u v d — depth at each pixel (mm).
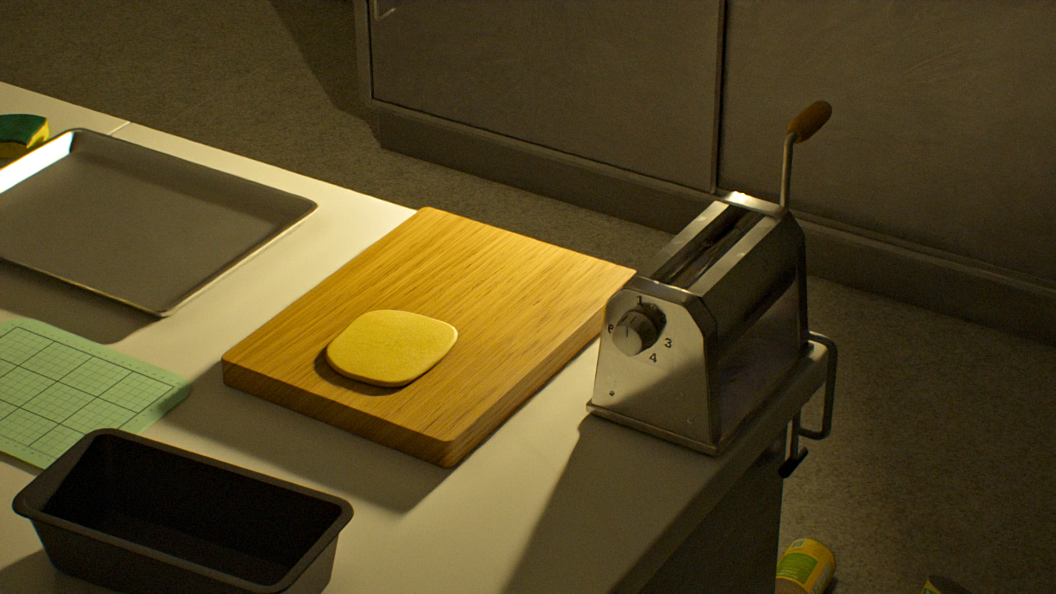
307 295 1934
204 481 1638
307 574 1547
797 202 3562
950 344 3425
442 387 1797
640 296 1705
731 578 1937
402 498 1707
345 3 4704
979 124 3288
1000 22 3182
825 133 3462
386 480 1729
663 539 1669
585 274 1961
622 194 3779
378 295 1933
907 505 3045
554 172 3846
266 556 1634
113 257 2057
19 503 1587
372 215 2128
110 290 2002
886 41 3311
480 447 1768
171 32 4574
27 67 4423
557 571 1621
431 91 3882
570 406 1820
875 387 3317
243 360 1838
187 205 2149
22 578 1622
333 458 1757
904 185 3423
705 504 1731
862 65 3358
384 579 1616
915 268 3493
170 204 2152
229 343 1917
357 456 1759
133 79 4364
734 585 1951
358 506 1698
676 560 1794
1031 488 3077
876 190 3459
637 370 1747
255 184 2146
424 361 1821
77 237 2093
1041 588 2876
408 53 3869
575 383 1852
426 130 3979
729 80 3520
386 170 3990
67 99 4283
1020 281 3349
